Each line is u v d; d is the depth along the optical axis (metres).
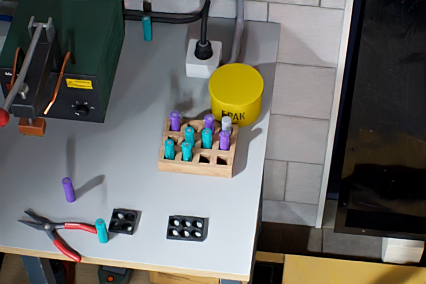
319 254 2.822
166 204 1.917
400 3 2.202
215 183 1.944
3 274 2.548
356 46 2.363
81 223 1.883
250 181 1.945
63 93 1.954
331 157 2.753
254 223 1.891
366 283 2.671
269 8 2.152
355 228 2.668
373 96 2.394
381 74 2.345
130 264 1.856
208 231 1.882
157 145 1.997
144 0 2.181
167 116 2.038
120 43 2.114
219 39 2.155
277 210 2.828
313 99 2.390
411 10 2.210
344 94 2.519
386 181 2.581
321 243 2.843
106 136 2.011
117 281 2.491
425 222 2.666
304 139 2.530
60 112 2.008
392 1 2.201
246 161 1.972
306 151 2.573
